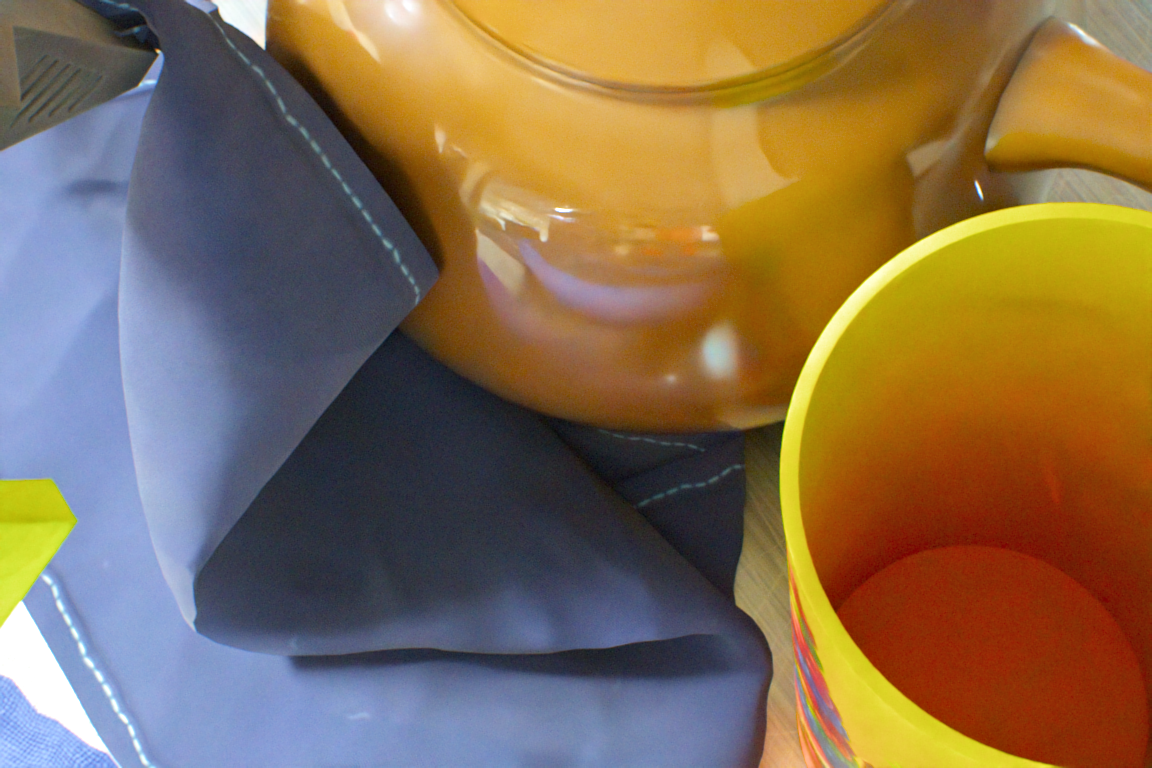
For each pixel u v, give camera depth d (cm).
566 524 41.9
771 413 39.6
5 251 44.9
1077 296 34.9
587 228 35.6
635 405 38.8
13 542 23.4
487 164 35.6
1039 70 36.4
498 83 35.5
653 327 36.9
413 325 39.5
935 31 35.7
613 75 34.6
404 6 36.1
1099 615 43.5
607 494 43.0
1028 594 43.7
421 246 36.7
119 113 47.1
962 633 43.5
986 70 36.1
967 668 43.2
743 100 35.0
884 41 35.4
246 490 37.5
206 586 39.8
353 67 36.5
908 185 35.9
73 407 43.2
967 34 35.9
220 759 40.8
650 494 44.2
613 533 42.1
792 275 36.2
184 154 33.7
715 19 34.4
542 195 35.5
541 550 41.6
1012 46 36.4
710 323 36.8
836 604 43.3
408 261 36.6
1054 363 36.9
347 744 40.3
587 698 41.9
